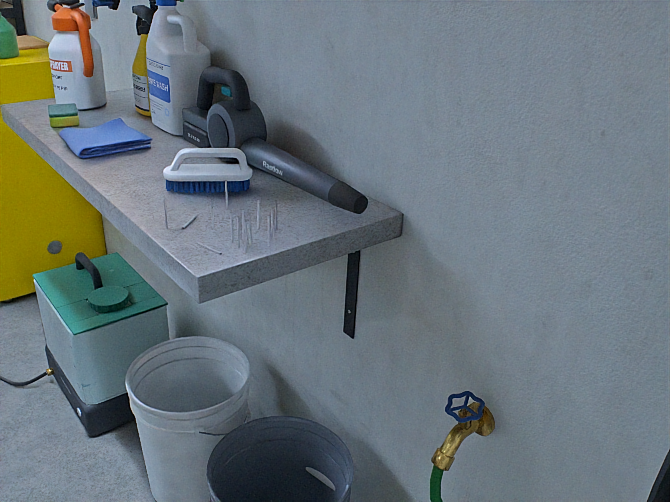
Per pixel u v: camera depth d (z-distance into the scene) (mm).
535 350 934
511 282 937
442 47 923
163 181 1162
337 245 1006
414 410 1207
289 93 1258
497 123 881
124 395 1793
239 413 1499
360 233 1030
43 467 1675
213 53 1456
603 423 870
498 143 889
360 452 1404
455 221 994
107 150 1279
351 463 1276
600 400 865
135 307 1740
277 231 992
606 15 719
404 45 981
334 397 1430
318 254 987
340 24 1085
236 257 909
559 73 786
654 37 683
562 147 811
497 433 1043
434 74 949
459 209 981
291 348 1529
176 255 905
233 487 1387
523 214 887
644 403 811
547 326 905
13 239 2278
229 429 1480
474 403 1060
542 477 988
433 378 1137
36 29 2557
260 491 1456
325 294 1347
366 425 1355
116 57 1935
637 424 827
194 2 1464
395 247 1126
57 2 1580
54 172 2280
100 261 1964
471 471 1121
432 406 1160
